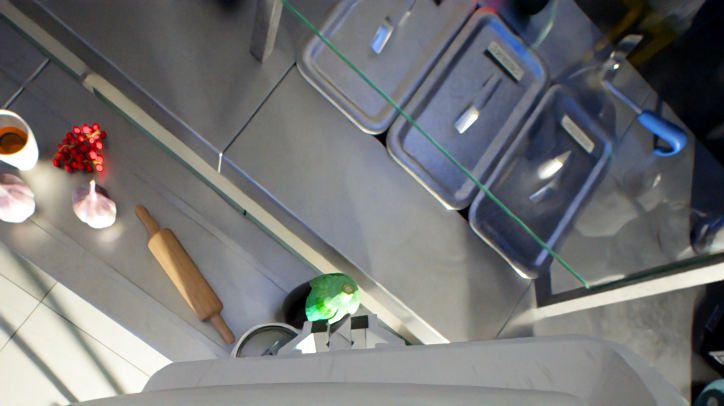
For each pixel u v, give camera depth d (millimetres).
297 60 463
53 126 462
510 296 529
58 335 1240
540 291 539
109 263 475
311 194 471
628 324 571
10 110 453
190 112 442
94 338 1264
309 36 466
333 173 477
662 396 89
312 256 545
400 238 495
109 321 1272
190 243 495
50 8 412
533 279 538
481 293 520
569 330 549
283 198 464
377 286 493
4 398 1208
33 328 1226
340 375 137
